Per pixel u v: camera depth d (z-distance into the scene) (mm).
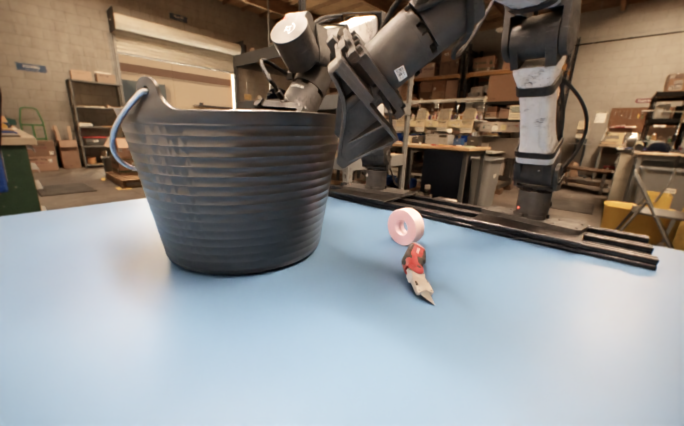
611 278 458
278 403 230
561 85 523
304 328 318
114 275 414
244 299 367
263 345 291
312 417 220
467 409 230
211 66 8629
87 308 338
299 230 440
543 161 575
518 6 412
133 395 232
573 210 4341
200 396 233
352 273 444
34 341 285
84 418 213
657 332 332
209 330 309
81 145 6548
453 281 431
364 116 313
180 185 360
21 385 237
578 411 232
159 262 457
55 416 213
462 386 251
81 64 6633
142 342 289
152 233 578
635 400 244
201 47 8180
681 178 2921
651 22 7182
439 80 9647
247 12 9133
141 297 363
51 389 235
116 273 419
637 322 349
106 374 251
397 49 287
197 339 295
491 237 624
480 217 675
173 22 7762
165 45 7682
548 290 415
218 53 8669
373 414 224
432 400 237
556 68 465
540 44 451
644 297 406
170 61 7831
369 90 289
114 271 425
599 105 8053
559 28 431
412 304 369
